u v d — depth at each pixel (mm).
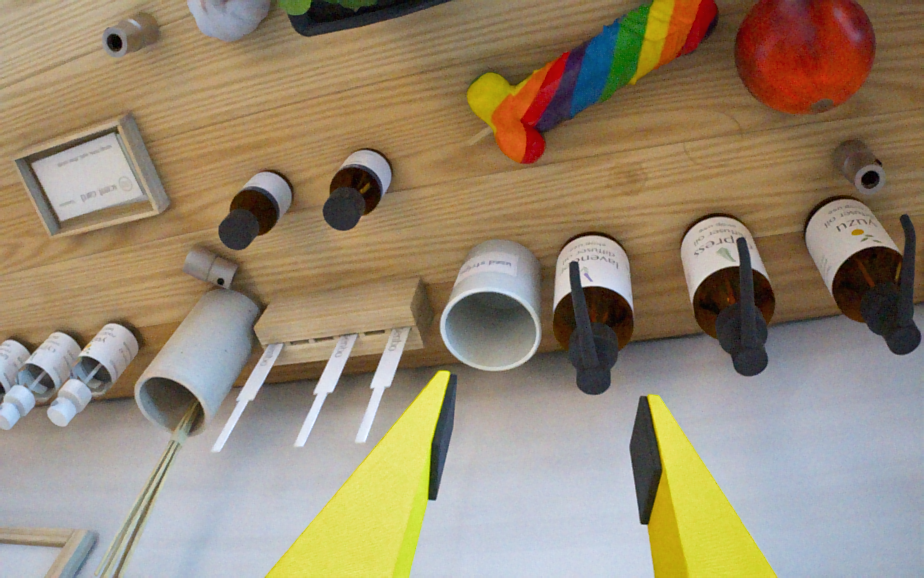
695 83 423
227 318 525
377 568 119
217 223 530
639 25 386
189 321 516
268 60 456
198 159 503
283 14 438
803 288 485
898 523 341
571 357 412
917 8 372
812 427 417
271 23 442
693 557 125
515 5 415
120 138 495
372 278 536
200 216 529
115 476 557
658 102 433
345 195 428
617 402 487
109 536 494
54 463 595
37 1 452
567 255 472
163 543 476
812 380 451
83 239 558
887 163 426
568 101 414
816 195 447
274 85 465
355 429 536
